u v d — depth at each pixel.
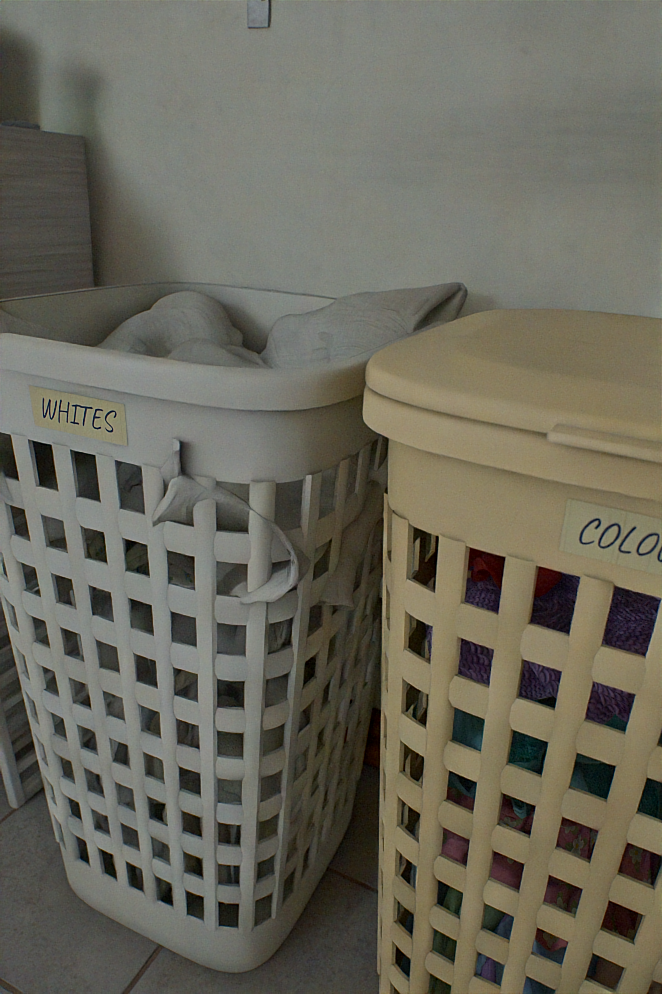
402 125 0.671
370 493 0.562
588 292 0.647
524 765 0.484
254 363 0.641
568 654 0.377
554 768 0.407
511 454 0.339
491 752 0.424
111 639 0.546
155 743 0.572
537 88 0.613
